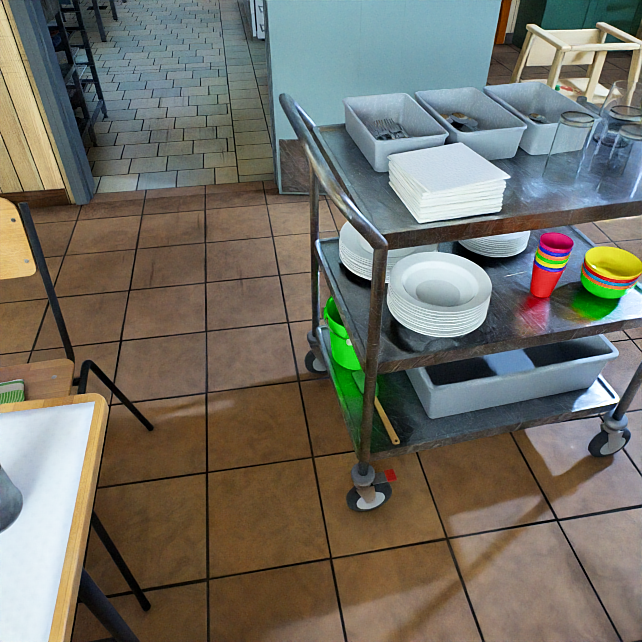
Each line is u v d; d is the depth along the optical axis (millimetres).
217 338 1982
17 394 1153
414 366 1158
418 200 939
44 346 1951
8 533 637
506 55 4751
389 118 1295
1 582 594
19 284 2229
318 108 2509
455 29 2273
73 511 658
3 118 2423
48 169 2602
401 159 1010
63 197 2697
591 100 2330
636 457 1592
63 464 709
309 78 2424
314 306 1640
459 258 1242
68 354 1273
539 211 975
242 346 1950
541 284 1274
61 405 784
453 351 1157
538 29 2373
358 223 863
